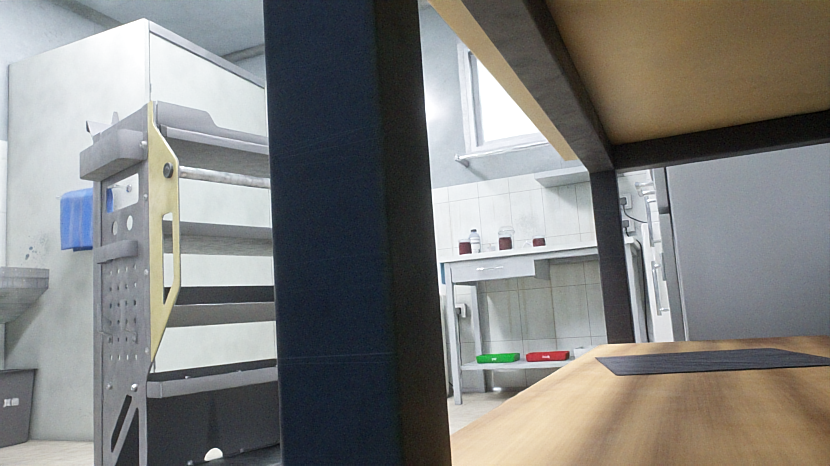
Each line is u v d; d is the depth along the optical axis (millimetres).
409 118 169
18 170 3305
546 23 419
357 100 153
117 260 1490
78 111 3154
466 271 3302
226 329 3312
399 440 142
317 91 159
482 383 3656
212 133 1500
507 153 3789
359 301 148
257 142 1596
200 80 3348
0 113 3348
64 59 3234
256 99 3797
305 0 163
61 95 3218
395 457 141
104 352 1515
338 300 151
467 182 3878
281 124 162
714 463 204
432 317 168
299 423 152
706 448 225
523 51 428
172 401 1685
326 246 153
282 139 162
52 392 3046
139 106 2979
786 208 869
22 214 3259
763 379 389
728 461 206
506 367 3198
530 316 3640
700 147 797
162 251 1337
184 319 1414
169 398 1680
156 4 3926
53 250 3136
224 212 3405
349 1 157
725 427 258
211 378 1413
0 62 3380
